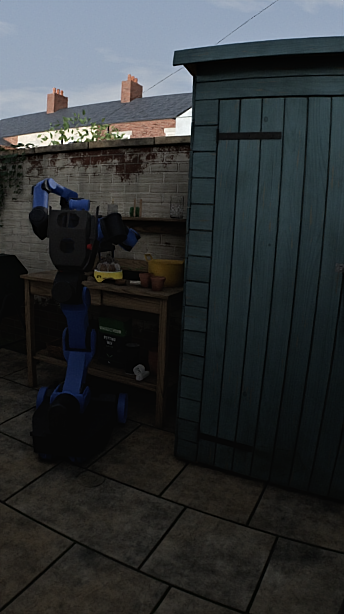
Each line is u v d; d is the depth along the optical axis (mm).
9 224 3727
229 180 1860
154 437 2489
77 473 2072
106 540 1608
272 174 1765
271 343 1895
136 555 1534
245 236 1870
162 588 1370
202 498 1921
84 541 1591
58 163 3351
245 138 1788
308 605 1278
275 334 1880
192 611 1268
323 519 1755
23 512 1733
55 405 2086
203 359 2074
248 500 1909
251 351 1948
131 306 2567
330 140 1628
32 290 2929
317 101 1619
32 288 2926
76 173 3281
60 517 1726
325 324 1766
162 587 1374
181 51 1748
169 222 2905
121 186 3108
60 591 1318
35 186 2339
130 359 2783
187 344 2101
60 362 2957
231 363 2005
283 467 1962
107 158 3125
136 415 2766
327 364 1788
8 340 3982
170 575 1435
